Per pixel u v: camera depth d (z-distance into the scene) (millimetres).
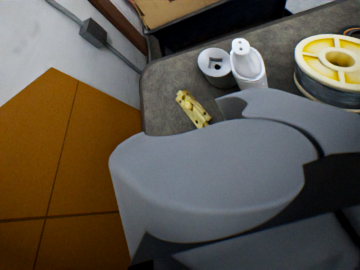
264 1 414
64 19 574
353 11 203
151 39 1252
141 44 1003
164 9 431
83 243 305
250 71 131
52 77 417
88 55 597
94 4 777
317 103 52
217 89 232
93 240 319
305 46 161
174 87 270
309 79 153
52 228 281
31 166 299
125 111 572
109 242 339
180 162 51
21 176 282
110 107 525
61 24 551
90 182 367
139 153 67
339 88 132
